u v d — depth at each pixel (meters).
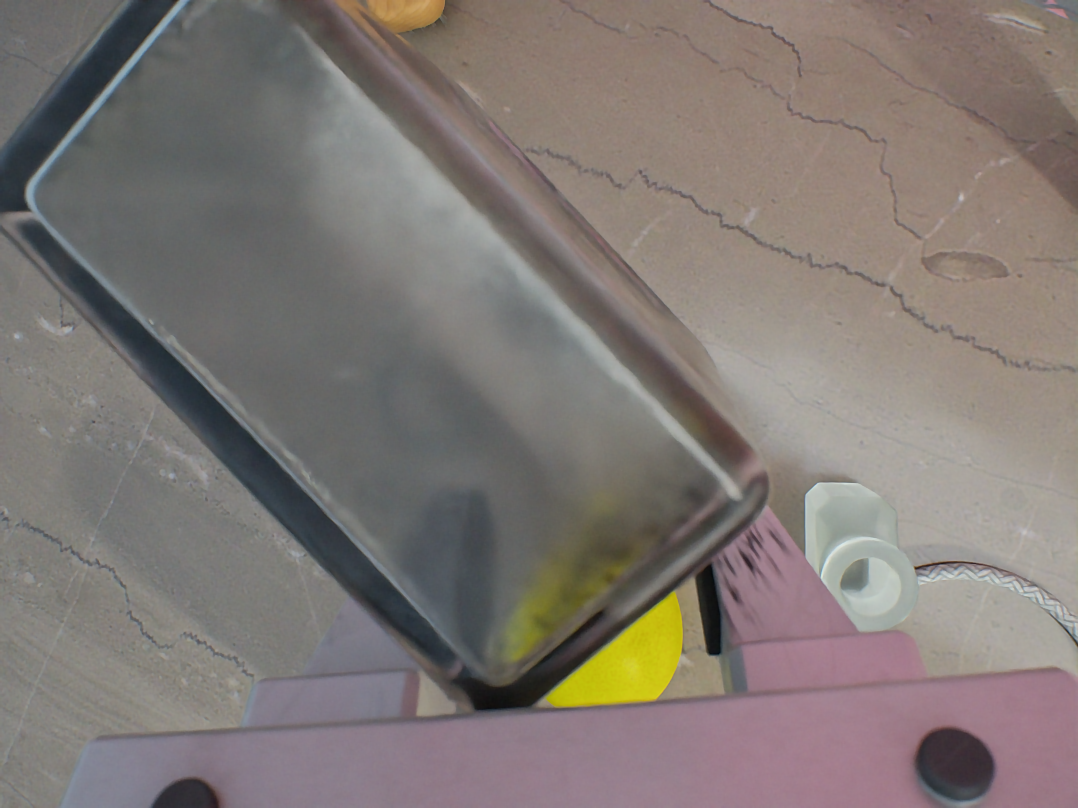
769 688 0.100
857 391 0.401
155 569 0.488
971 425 0.389
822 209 0.406
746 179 0.415
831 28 0.407
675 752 0.079
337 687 0.108
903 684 0.081
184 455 0.485
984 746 0.073
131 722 0.489
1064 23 0.383
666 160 0.425
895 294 0.398
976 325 0.389
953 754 0.073
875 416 0.399
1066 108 0.382
